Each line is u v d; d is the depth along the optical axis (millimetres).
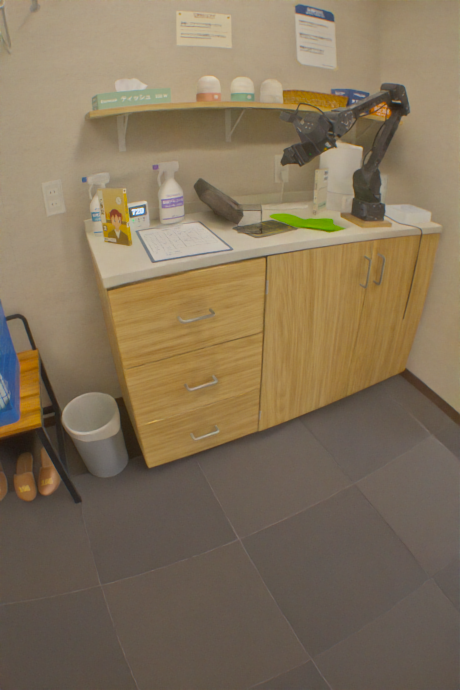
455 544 1001
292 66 1146
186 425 1265
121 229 1030
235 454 1455
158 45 941
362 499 1233
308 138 923
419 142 1271
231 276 1021
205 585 997
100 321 1429
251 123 1234
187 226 1179
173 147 1180
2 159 952
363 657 734
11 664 676
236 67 1083
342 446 1457
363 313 1347
